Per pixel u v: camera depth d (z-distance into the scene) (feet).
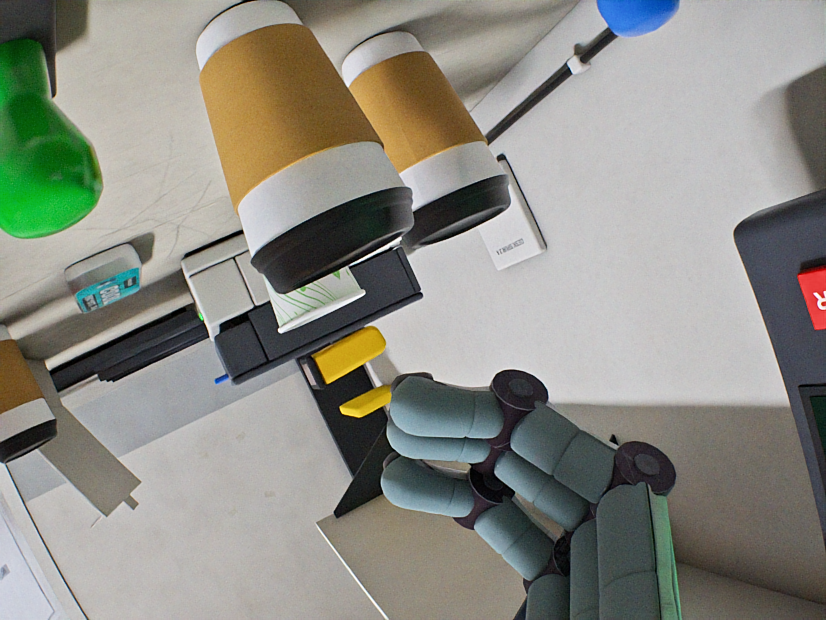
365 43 0.935
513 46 1.277
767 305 0.802
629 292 1.425
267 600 7.218
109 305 1.932
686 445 1.449
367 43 0.933
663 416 1.494
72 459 1.827
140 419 6.981
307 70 0.662
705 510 1.468
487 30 1.119
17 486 6.355
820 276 0.679
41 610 12.097
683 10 0.923
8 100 0.426
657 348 1.413
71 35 0.548
